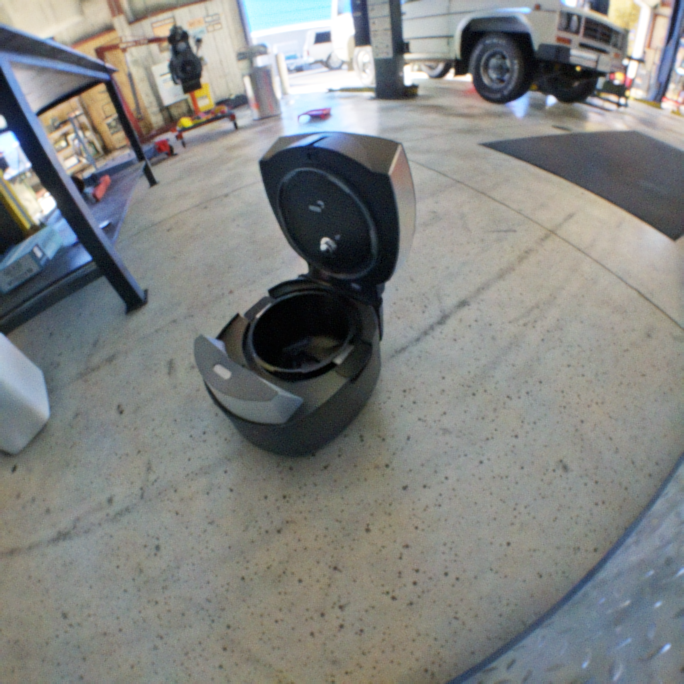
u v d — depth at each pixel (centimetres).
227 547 44.1
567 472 43.2
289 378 47.8
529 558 36.4
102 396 68.6
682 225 84.5
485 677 20.7
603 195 102.3
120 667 30.1
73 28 273.4
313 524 45.5
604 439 45.0
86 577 40.2
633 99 391.5
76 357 80.5
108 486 52.6
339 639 33.7
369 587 38.2
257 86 264.6
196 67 206.2
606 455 43.1
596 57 165.0
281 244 99.8
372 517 45.0
